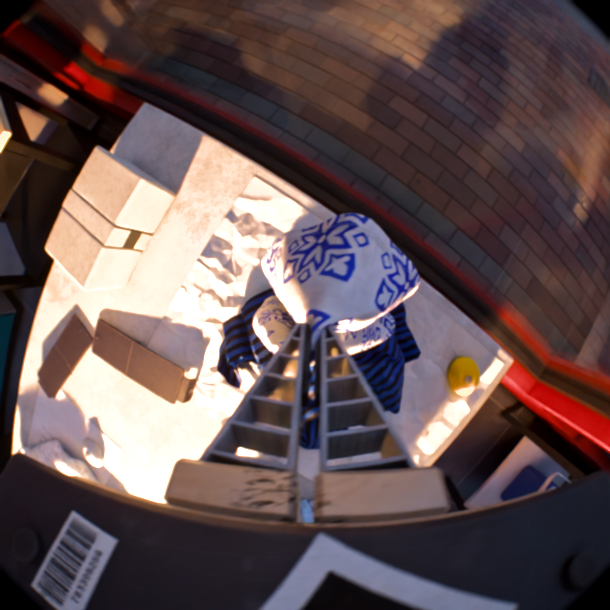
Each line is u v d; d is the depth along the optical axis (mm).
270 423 79
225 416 377
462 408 360
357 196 793
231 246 354
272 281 180
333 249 123
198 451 387
